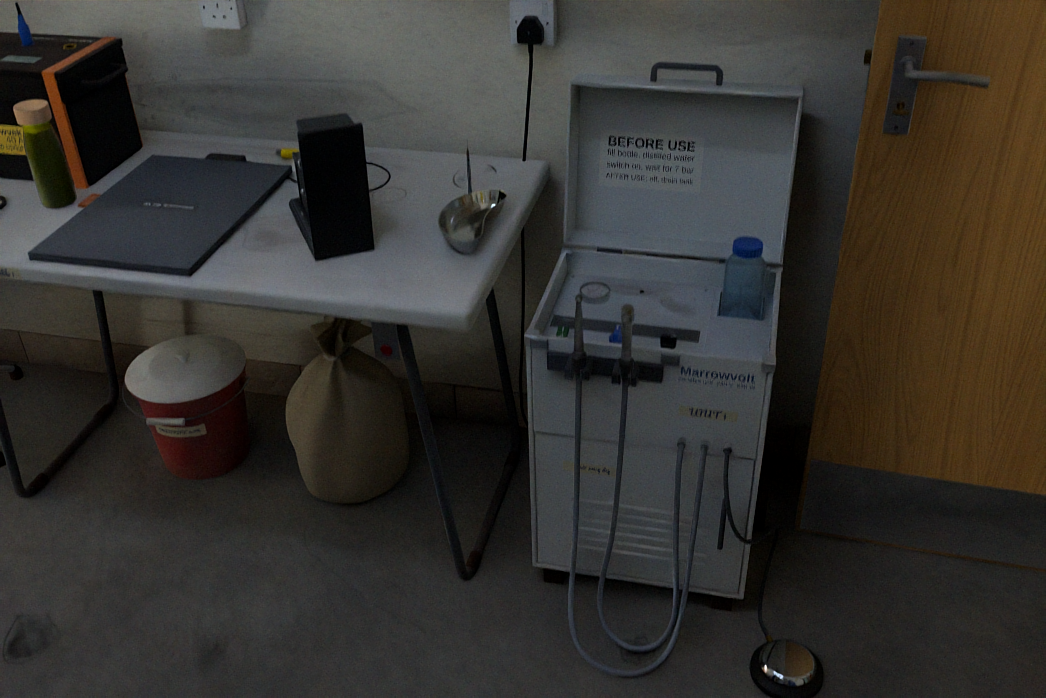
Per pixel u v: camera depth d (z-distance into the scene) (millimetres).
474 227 1873
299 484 2395
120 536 2268
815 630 2008
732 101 1937
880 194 1763
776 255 1982
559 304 1957
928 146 1697
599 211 2083
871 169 1743
